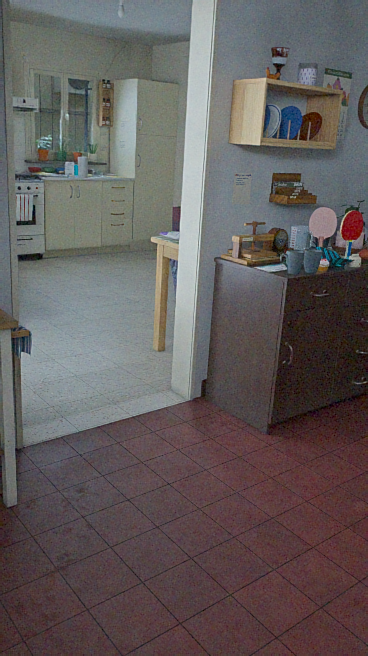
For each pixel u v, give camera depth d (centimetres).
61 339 397.8
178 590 182.3
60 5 520.3
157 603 176.7
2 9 203.6
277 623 172.0
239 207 300.8
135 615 171.8
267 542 206.8
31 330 412.2
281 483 243.6
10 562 189.8
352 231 305.6
